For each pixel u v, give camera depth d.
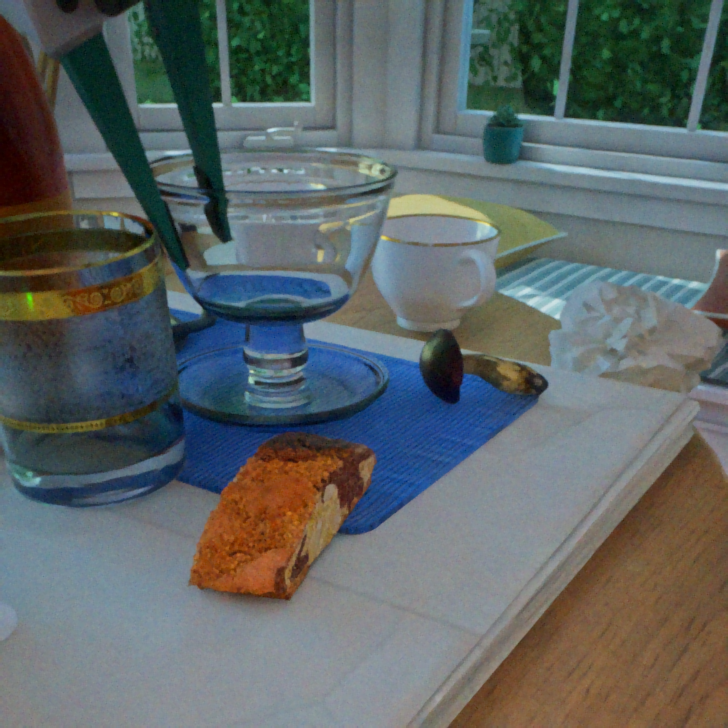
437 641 0.295
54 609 0.307
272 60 5.746
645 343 0.483
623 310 0.483
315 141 2.043
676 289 1.674
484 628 0.302
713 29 1.679
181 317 0.557
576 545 0.354
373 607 0.311
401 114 1.996
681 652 0.330
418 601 0.314
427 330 0.620
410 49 1.918
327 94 2.022
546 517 0.364
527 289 1.664
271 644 0.293
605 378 0.491
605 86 5.255
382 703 0.270
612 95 5.278
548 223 1.945
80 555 0.335
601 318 0.492
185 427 0.423
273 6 5.618
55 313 0.311
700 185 1.737
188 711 0.266
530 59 5.478
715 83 5.134
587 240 1.920
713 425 1.479
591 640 0.335
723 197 1.723
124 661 0.285
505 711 0.302
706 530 0.403
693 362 0.482
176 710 0.266
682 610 0.352
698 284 1.712
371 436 0.418
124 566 0.330
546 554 0.341
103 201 1.995
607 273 1.761
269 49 5.720
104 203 1.998
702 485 0.438
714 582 0.368
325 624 0.302
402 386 0.469
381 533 0.352
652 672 0.320
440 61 1.948
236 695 0.272
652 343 0.483
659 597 0.359
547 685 0.313
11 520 0.356
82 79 0.289
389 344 0.530
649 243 1.859
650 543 0.393
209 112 0.327
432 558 0.337
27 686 0.274
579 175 1.839
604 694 0.310
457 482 0.388
